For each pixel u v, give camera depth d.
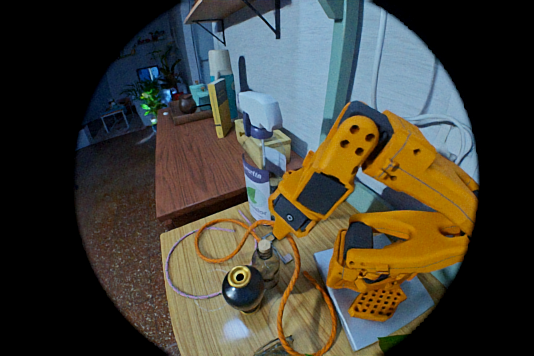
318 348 0.202
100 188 1.707
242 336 0.215
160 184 0.444
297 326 0.225
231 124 0.754
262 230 0.355
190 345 0.201
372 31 0.258
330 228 0.357
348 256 0.165
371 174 0.110
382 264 0.146
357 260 0.157
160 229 1.311
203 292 0.261
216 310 0.241
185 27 1.958
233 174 0.475
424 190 0.101
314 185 0.118
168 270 0.286
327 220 0.374
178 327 0.218
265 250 0.213
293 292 0.262
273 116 0.227
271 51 0.533
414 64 0.225
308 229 0.147
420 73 0.223
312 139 0.503
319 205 0.127
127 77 3.985
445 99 0.206
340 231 0.213
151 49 3.932
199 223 0.370
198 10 0.540
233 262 0.302
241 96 0.249
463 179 0.121
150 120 3.089
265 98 0.225
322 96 0.417
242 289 0.189
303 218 0.145
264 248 0.214
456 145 0.191
